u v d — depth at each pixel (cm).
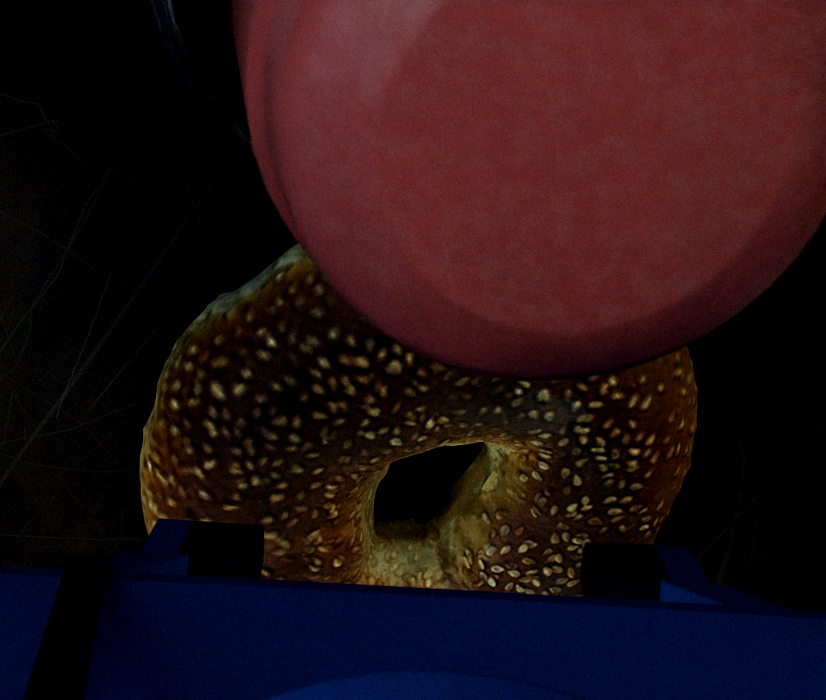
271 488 26.7
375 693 11.0
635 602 17.0
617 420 26.9
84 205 26.6
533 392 26.3
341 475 26.9
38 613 15.7
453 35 10.5
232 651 15.0
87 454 29.1
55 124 25.8
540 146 11.0
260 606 16.1
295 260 26.1
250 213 27.1
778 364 30.5
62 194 26.5
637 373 26.7
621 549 21.6
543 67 10.7
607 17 10.6
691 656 15.5
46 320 27.6
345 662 14.9
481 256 11.4
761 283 12.1
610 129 11.0
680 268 11.7
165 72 25.7
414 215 11.1
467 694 11.0
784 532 32.6
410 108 10.7
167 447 26.9
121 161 26.3
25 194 26.4
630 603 16.9
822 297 29.8
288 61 10.8
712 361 30.2
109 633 15.3
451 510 29.7
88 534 30.0
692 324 12.1
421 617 16.1
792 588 33.4
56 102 25.6
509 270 11.5
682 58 10.8
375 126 10.7
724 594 19.9
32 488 29.3
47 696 11.7
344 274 11.5
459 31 10.5
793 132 11.3
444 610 16.3
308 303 25.5
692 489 31.7
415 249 11.3
